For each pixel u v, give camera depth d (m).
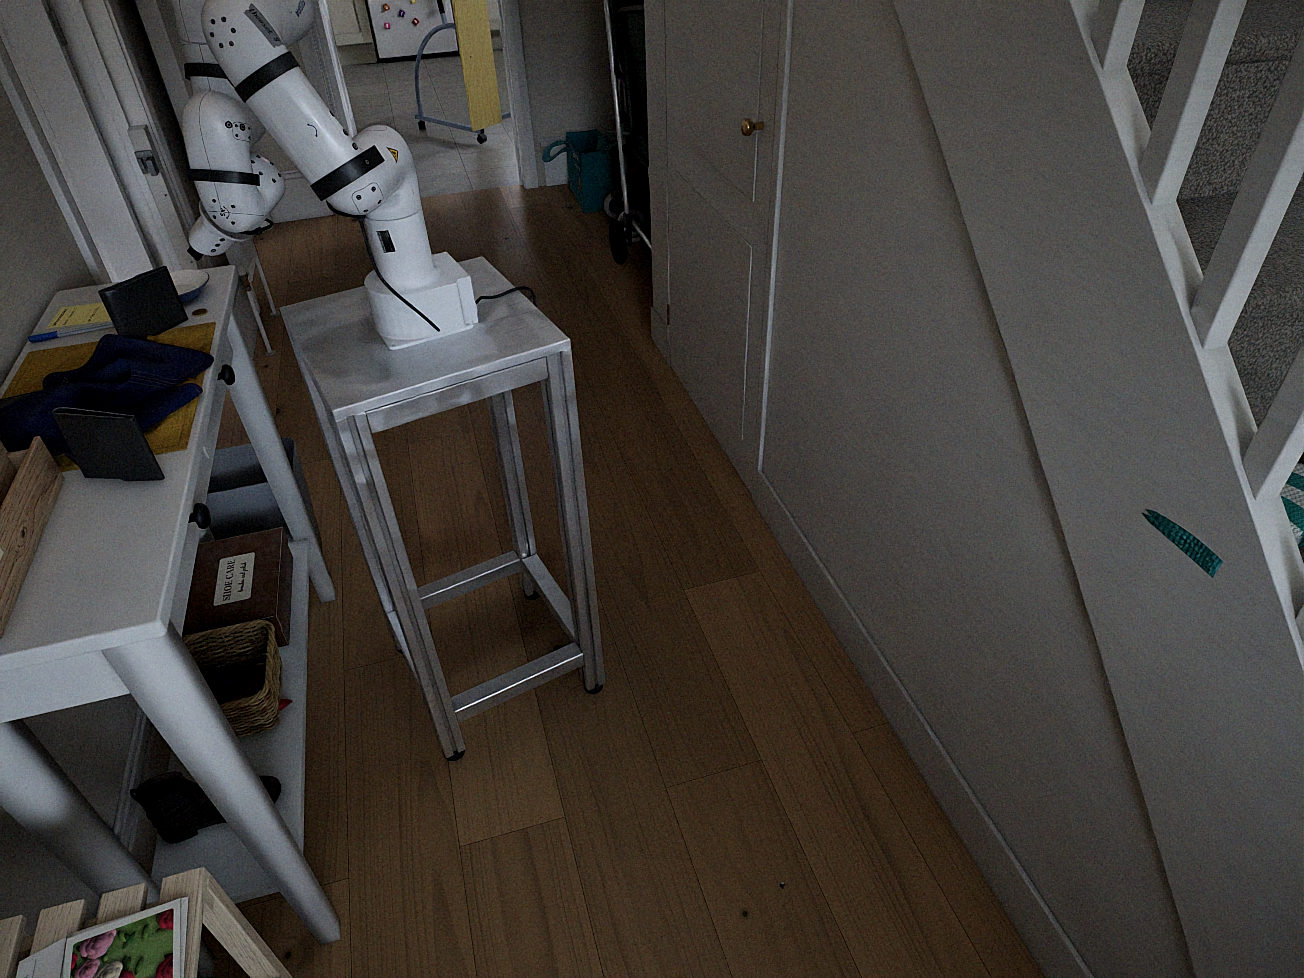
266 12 0.909
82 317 1.340
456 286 1.190
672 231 2.364
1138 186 0.815
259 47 0.902
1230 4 0.702
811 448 1.755
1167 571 0.880
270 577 1.598
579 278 3.236
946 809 1.478
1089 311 0.912
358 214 1.032
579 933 1.348
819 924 1.348
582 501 1.393
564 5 3.602
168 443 1.054
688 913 1.368
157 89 2.377
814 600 1.891
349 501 1.525
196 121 1.008
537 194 3.963
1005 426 1.113
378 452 2.387
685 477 2.260
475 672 1.767
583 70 3.787
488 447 2.391
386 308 1.178
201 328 1.295
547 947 1.332
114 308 1.215
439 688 1.465
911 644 1.502
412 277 1.172
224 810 1.061
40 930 0.802
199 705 0.945
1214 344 0.791
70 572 0.877
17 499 0.887
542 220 3.707
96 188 2.251
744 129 1.621
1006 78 0.958
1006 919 1.344
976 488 1.207
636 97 3.027
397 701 1.713
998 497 1.161
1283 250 0.952
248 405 1.579
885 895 1.381
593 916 1.368
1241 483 0.772
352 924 1.366
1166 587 0.886
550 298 3.110
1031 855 1.261
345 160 0.976
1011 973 1.281
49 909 0.818
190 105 1.009
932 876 1.403
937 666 1.426
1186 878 0.941
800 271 1.627
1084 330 0.925
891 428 1.411
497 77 5.780
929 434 1.300
